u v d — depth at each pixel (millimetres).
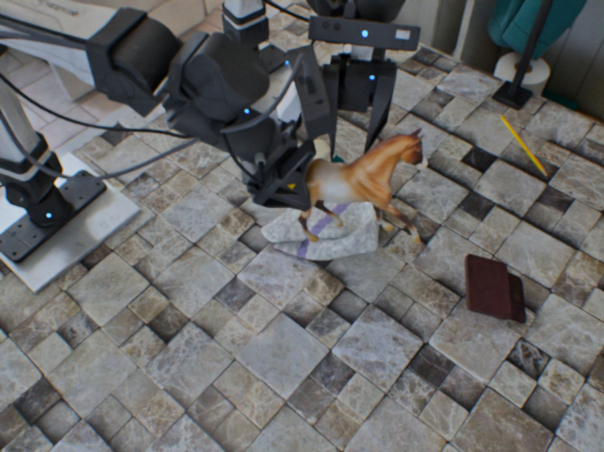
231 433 696
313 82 534
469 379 728
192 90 491
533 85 1246
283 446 684
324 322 785
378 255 851
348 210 884
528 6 1167
